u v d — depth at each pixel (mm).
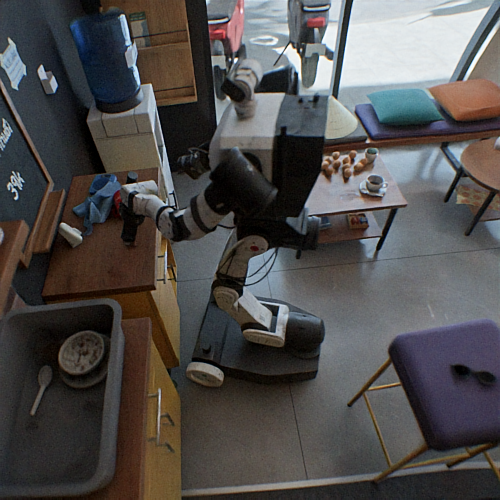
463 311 2033
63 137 1682
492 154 2178
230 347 1869
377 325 2043
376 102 2427
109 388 877
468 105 2277
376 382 1856
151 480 1082
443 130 2342
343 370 1911
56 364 1095
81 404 1013
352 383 1866
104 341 1103
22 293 1213
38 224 1325
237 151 820
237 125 931
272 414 1816
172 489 1377
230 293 1500
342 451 1683
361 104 2596
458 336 1172
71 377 1046
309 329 1686
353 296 2171
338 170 2224
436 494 1530
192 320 2187
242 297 1648
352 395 1830
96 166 2119
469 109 2261
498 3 2275
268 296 2233
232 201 869
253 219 1174
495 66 2475
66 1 1844
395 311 2083
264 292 2254
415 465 1411
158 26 2198
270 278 2313
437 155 2860
